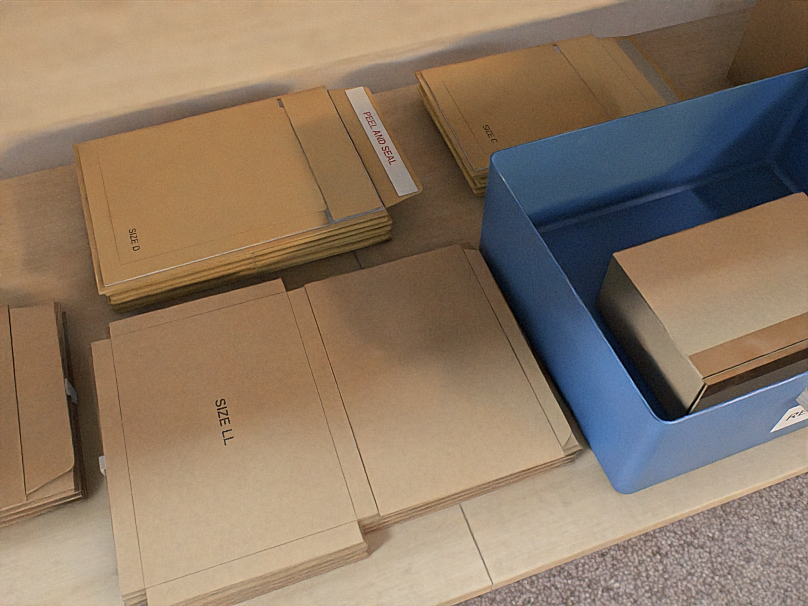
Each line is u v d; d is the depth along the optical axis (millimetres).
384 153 813
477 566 600
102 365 668
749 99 762
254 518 587
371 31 158
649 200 826
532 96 872
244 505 593
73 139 896
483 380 658
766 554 855
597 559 852
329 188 779
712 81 949
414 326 691
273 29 150
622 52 926
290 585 592
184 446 622
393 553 607
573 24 1020
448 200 831
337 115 845
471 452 619
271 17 148
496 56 916
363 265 778
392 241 797
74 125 882
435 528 618
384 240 789
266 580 566
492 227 724
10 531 617
